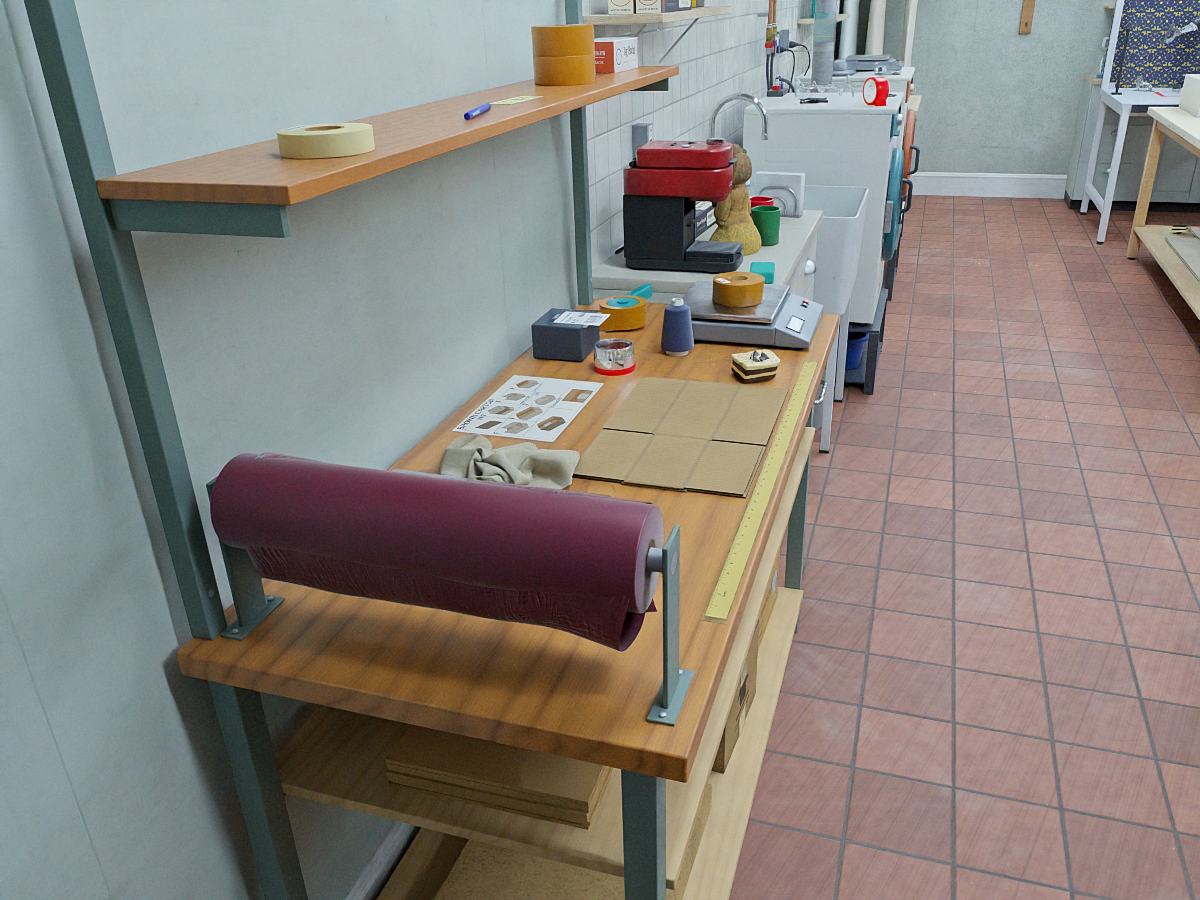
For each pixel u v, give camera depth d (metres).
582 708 1.021
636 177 2.361
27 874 0.999
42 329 0.944
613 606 0.939
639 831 1.058
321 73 1.324
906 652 2.457
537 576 0.951
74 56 0.880
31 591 0.965
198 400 1.163
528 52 1.973
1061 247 6.089
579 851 1.174
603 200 2.512
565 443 1.626
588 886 1.606
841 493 3.237
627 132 2.643
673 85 3.044
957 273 5.626
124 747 1.110
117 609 1.077
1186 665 2.375
